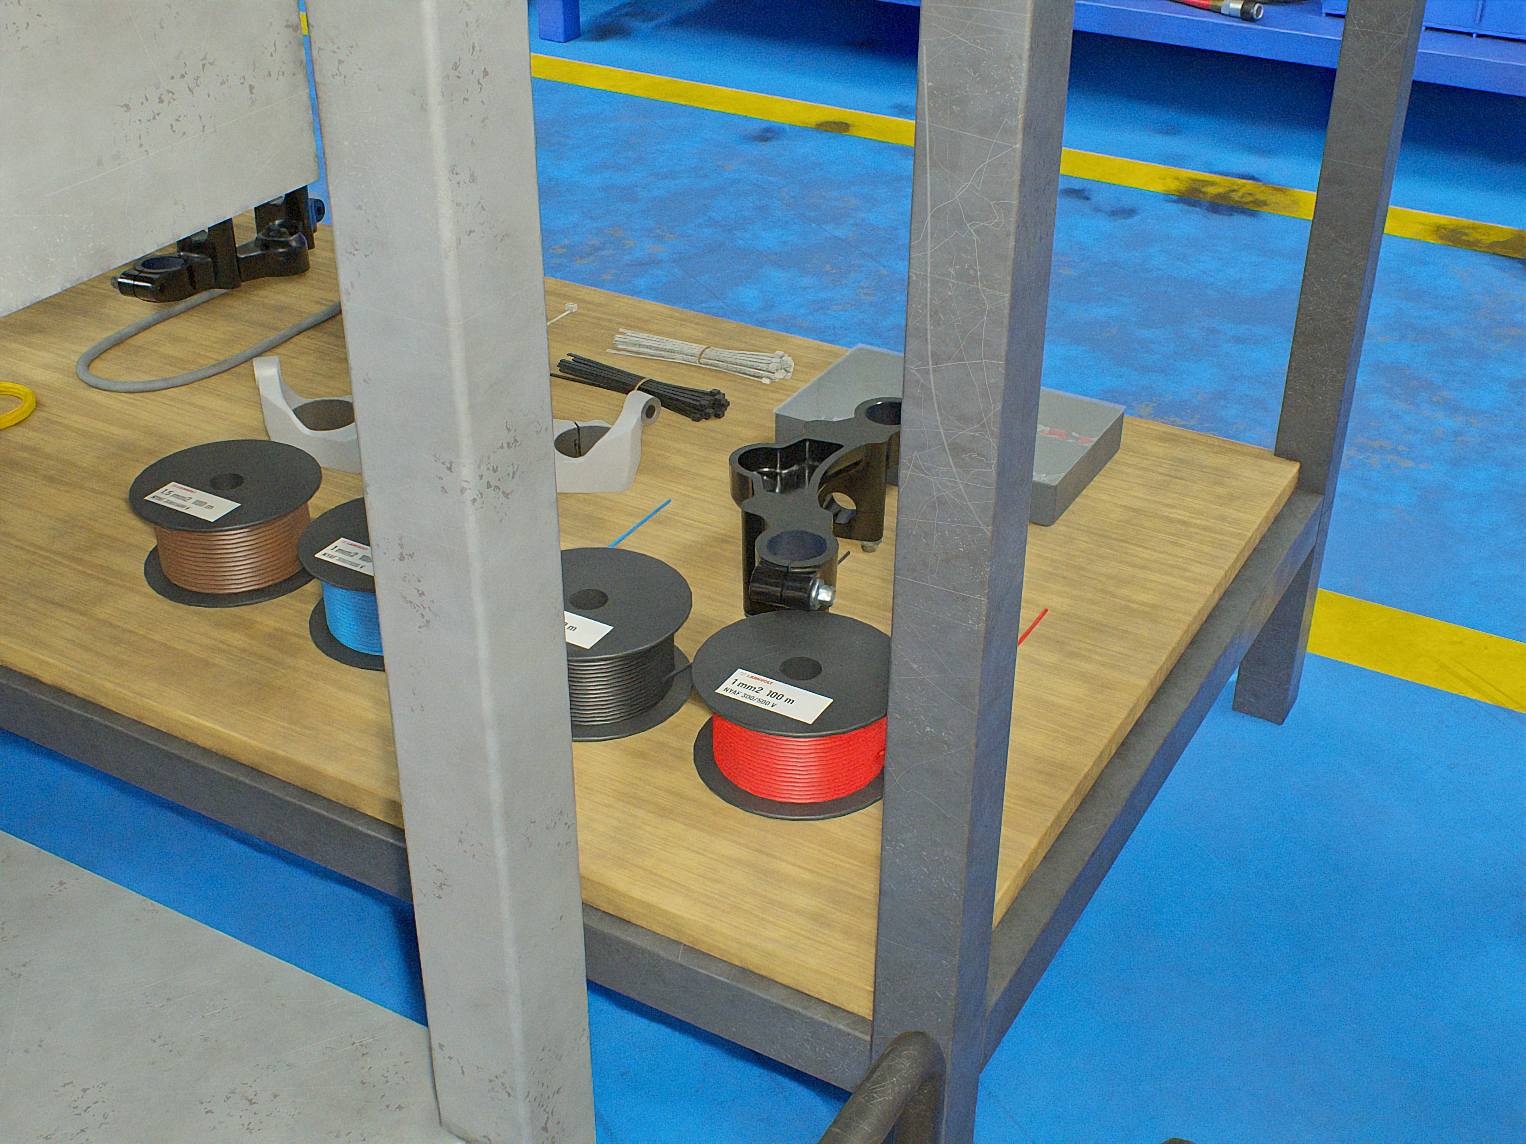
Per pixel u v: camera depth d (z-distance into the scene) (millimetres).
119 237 524
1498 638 1509
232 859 1266
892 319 2050
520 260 610
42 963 894
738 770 972
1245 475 1282
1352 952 1194
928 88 625
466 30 555
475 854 708
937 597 720
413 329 599
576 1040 794
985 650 724
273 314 1507
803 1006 873
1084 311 2072
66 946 904
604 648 993
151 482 1148
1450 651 1492
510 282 608
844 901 906
